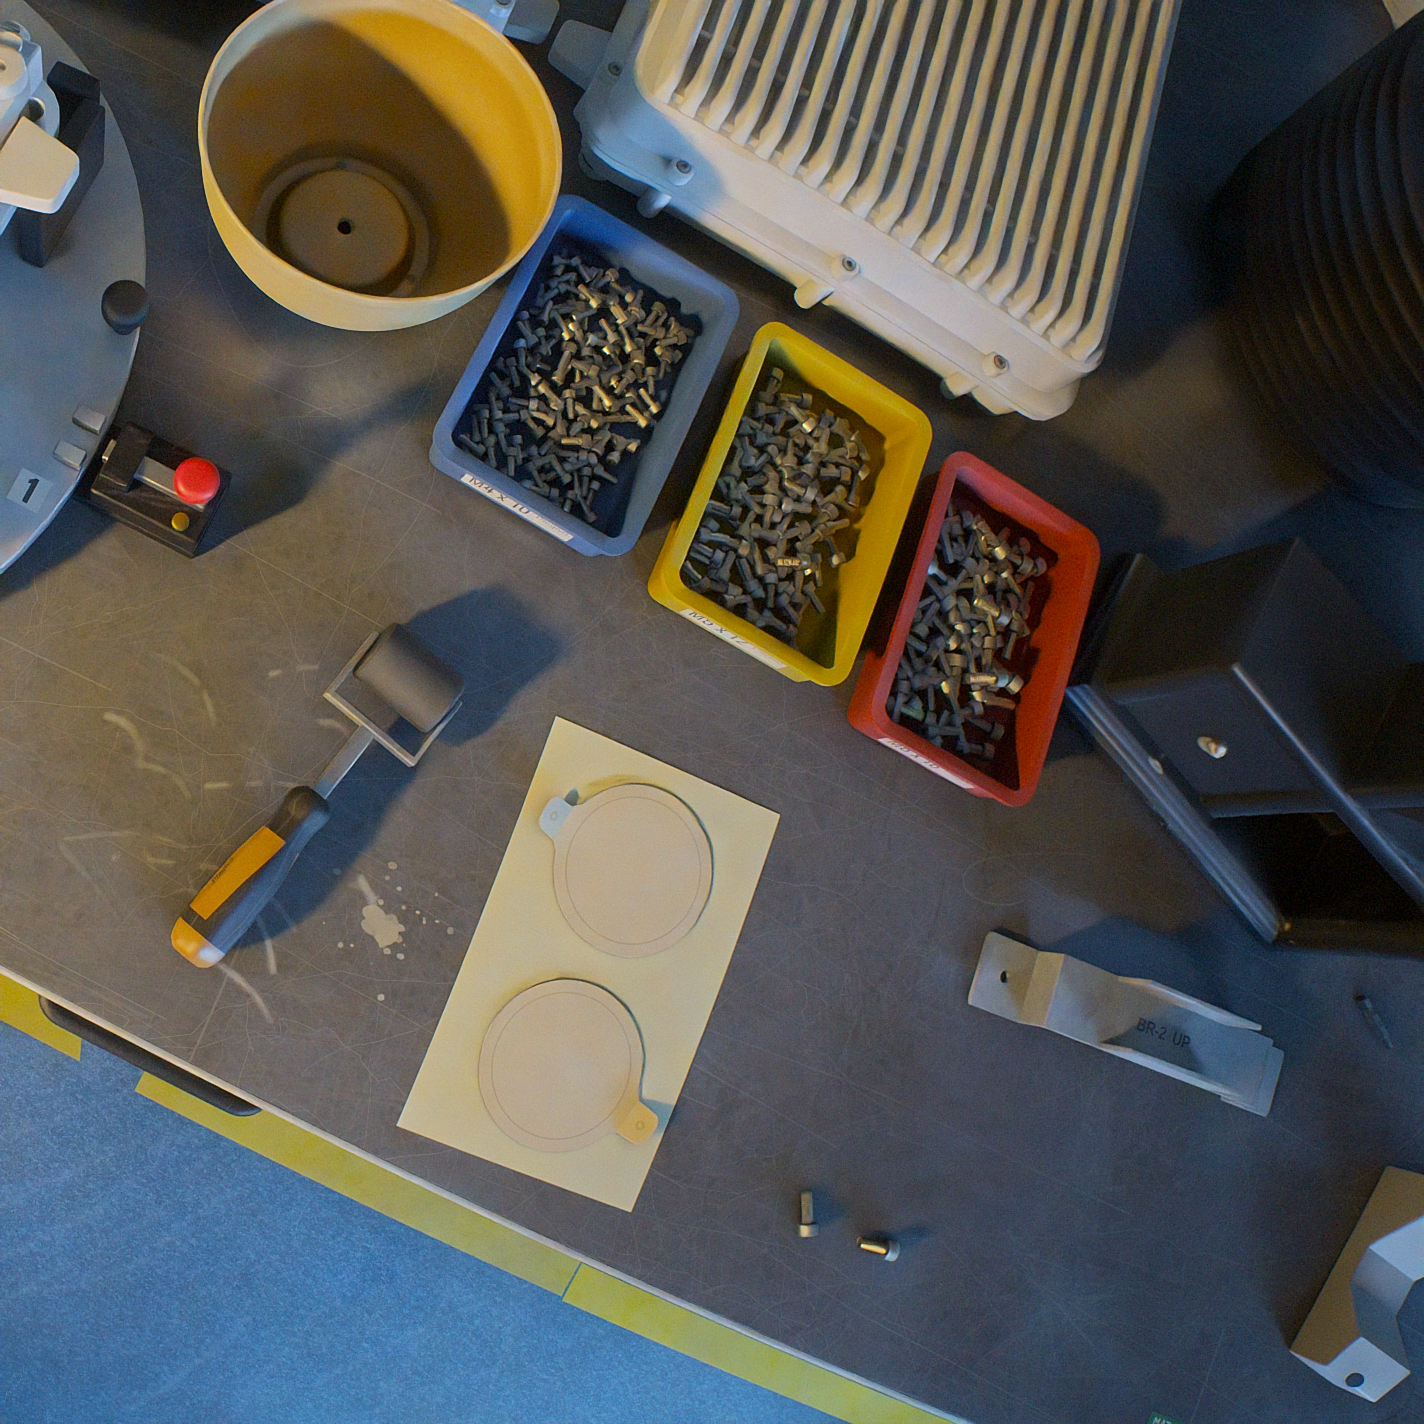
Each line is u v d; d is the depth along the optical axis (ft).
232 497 2.035
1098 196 1.776
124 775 1.990
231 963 1.960
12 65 1.684
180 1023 1.951
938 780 1.991
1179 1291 1.891
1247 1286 1.890
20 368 1.959
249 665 2.008
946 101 1.797
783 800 1.988
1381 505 2.051
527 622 2.016
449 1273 4.584
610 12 2.135
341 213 2.031
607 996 1.950
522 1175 1.926
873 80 1.793
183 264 2.076
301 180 2.046
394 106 1.980
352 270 2.020
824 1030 1.948
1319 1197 1.907
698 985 1.955
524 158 1.833
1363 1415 1.862
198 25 2.123
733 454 2.037
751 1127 1.932
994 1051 1.943
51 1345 4.555
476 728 1.999
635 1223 1.917
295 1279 4.583
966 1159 1.923
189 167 2.094
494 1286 4.578
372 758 1.993
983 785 1.879
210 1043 1.948
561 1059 1.940
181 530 1.928
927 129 1.817
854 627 1.905
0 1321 4.564
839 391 1.994
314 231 2.027
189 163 2.095
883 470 2.020
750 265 2.084
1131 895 1.970
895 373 2.066
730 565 1.981
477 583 2.022
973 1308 1.895
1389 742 1.582
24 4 2.027
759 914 1.968
